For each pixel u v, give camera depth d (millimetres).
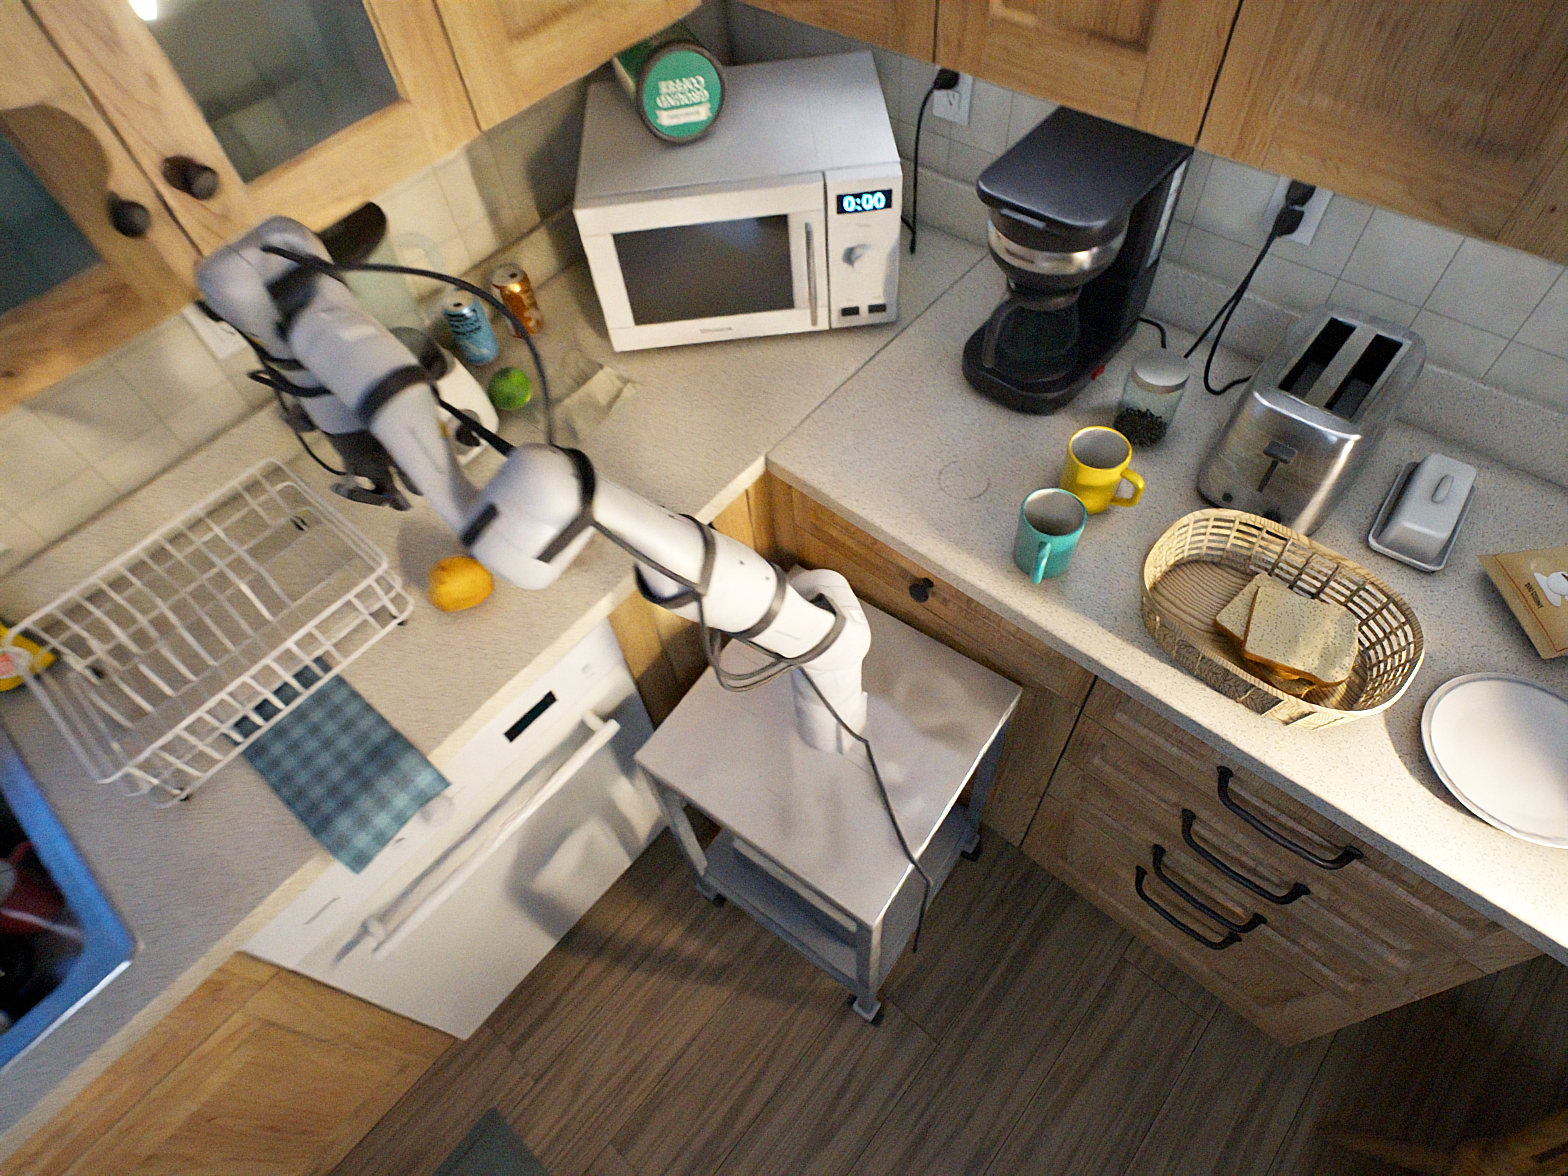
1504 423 1200
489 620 1236
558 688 1281
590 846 1638
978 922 1813
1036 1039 1684
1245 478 1160
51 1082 942
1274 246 1269
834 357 1480
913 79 1496
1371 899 1111
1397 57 781
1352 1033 1643
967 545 1238
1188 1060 1642
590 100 1475
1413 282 1177
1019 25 991
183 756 1155
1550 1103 1556
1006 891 1843
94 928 1032
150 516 1329
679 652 1566
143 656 1224
